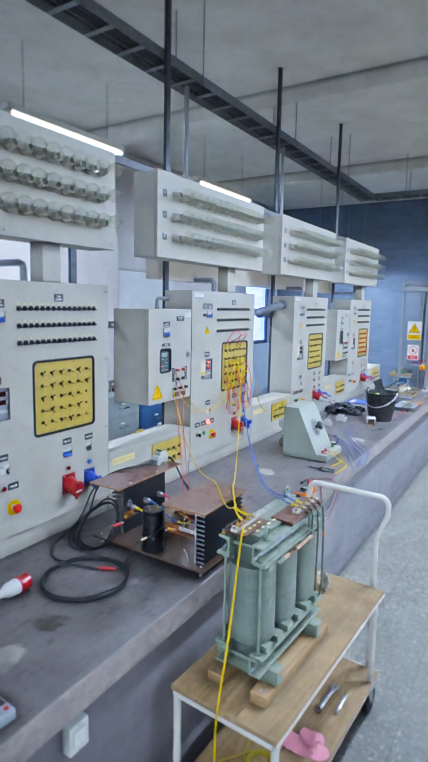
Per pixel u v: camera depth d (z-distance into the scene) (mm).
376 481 4415
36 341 2164
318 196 9200
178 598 1867
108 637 1642
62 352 2294
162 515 2133
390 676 2712
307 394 4809
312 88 4505
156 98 4936
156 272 3223
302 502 1926
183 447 3161
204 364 3298
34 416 2191
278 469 3357
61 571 2037
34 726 1322
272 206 10217
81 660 1534
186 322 3073
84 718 1534
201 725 2204
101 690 1530
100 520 2519
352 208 9860
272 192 8949
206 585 1997
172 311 2948
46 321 2205
